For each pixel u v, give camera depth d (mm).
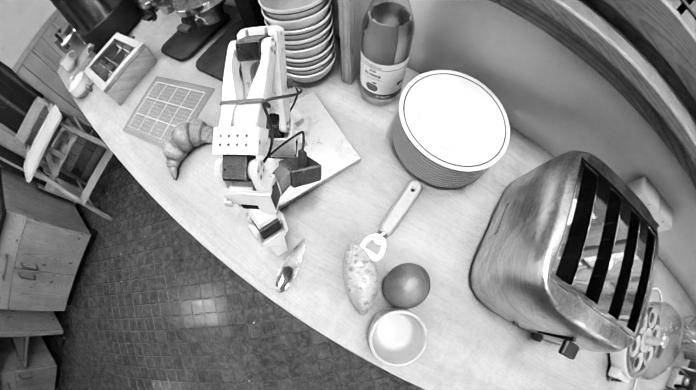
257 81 245
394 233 453
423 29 432
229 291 1265
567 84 339
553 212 276
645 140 287
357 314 418
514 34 331
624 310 232
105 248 1294
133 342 1148
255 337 1208
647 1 117
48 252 868
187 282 1269
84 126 1201
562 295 243
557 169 305
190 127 452
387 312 360
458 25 382
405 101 406
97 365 1062
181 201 463
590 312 236
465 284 430
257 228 305
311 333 1222
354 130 502
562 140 446
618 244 257
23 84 549
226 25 593
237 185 279
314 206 463
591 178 295
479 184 477
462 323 413
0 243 483
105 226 1332
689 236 302
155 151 491
